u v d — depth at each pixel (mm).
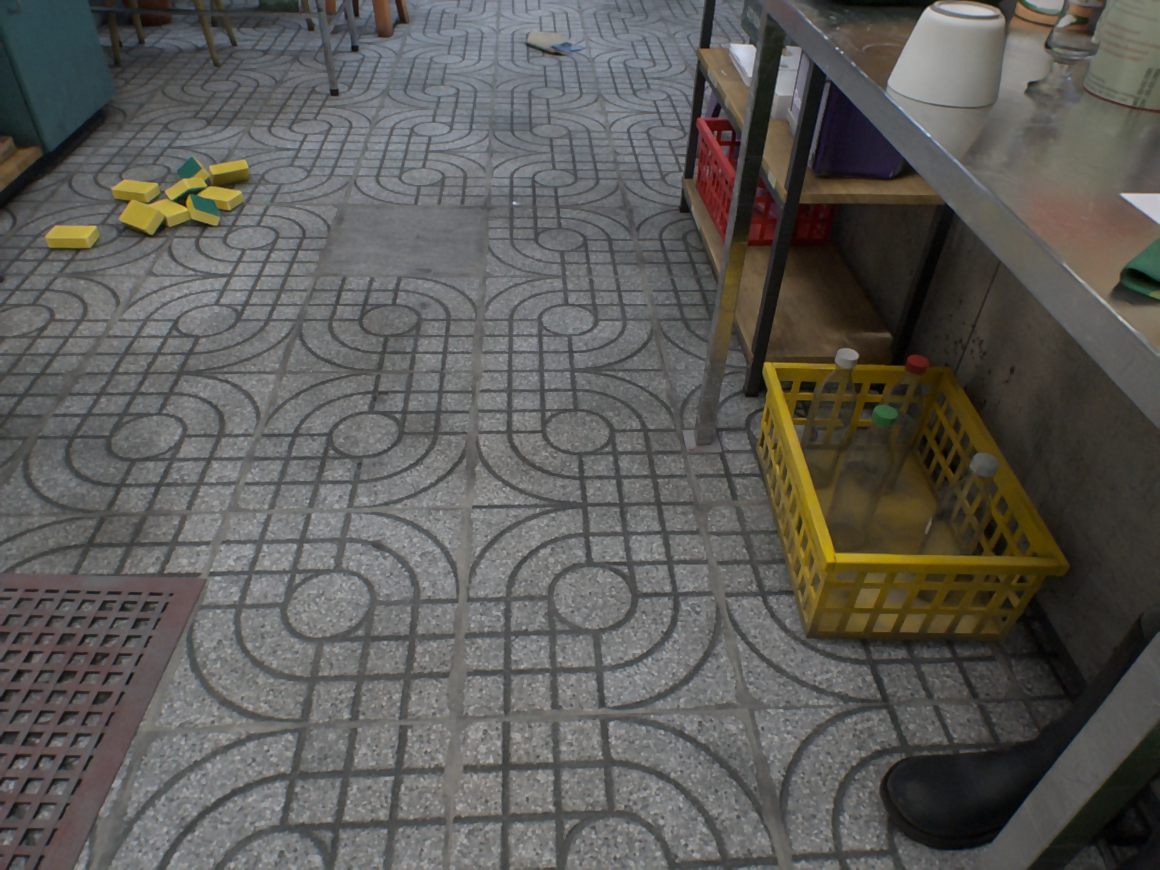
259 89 3014
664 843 994
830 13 901
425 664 1172
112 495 1403
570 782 1047
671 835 1001
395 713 1112
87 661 1145
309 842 978
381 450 1519
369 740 1080
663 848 989
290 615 1228
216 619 1217
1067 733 930
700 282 2049
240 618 1220
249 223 2195
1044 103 688
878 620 1258
